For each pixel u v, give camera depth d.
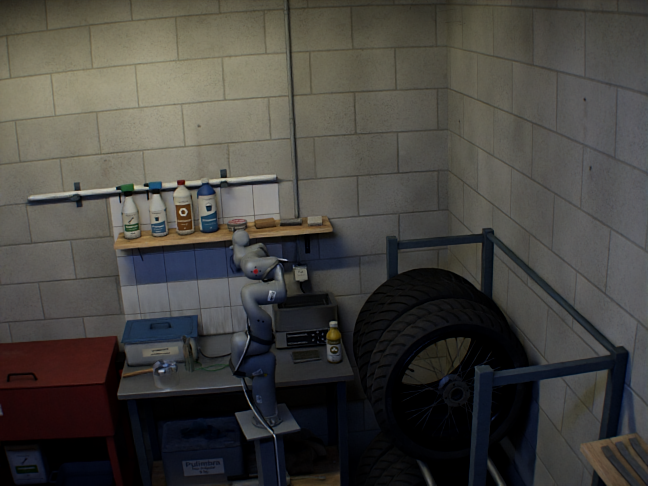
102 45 3.265
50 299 3.590
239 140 3.485
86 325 3.655
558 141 2.350
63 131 3.357
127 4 3.225
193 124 3.434
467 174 3.360
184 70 3.353
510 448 3.015
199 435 3.653
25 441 3.557
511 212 2.844
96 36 3.248
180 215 3.411
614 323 2.057
